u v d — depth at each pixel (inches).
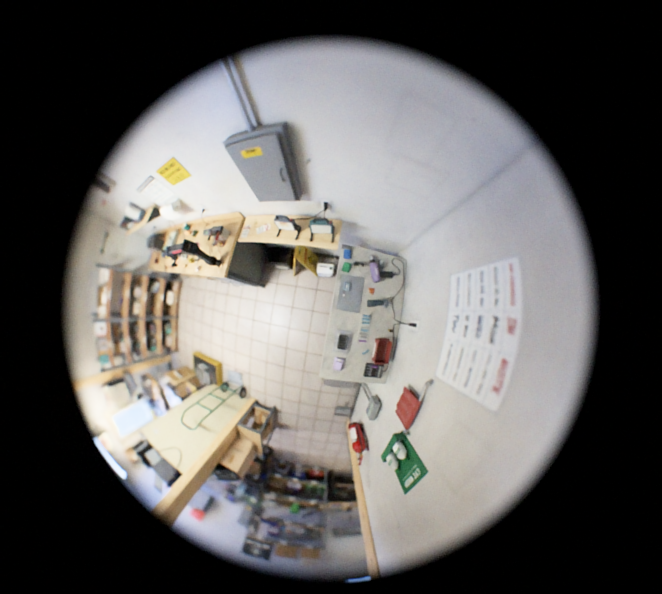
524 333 6.42
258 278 67.12
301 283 73.66
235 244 39.56
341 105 6.47
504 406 6.24
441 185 15.65
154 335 52.38
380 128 9.33
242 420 51.33
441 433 14.59
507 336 9.03
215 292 73.05
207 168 14.79
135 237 26.83
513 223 6.71
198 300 72.73
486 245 13.00
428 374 24.88
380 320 43.95
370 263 42.45
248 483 37.40
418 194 20.67
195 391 54.62
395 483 16.23
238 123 7.20
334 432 73.14
